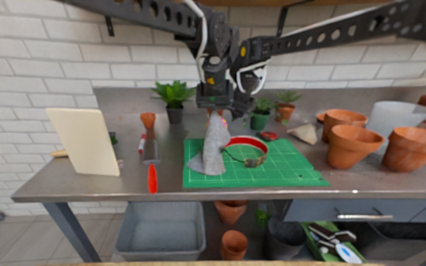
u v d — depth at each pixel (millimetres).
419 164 582
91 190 525
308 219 665
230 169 612
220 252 997
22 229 1412
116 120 934
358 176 597
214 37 343
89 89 951
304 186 554
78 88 946
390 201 616
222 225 1249
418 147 549
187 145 735
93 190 525
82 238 711
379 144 538
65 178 566
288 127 898
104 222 1464
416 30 216
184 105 993
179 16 309
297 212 639
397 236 1134
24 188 529
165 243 1134
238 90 602
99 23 797
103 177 572
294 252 918
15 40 829
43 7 768
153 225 1237
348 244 1082
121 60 878
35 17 786
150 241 1143
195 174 588
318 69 933
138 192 522
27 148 1145
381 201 615
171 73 916
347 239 1032
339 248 1020
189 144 742
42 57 864
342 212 646
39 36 820
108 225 1442
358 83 983
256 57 483
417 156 566
